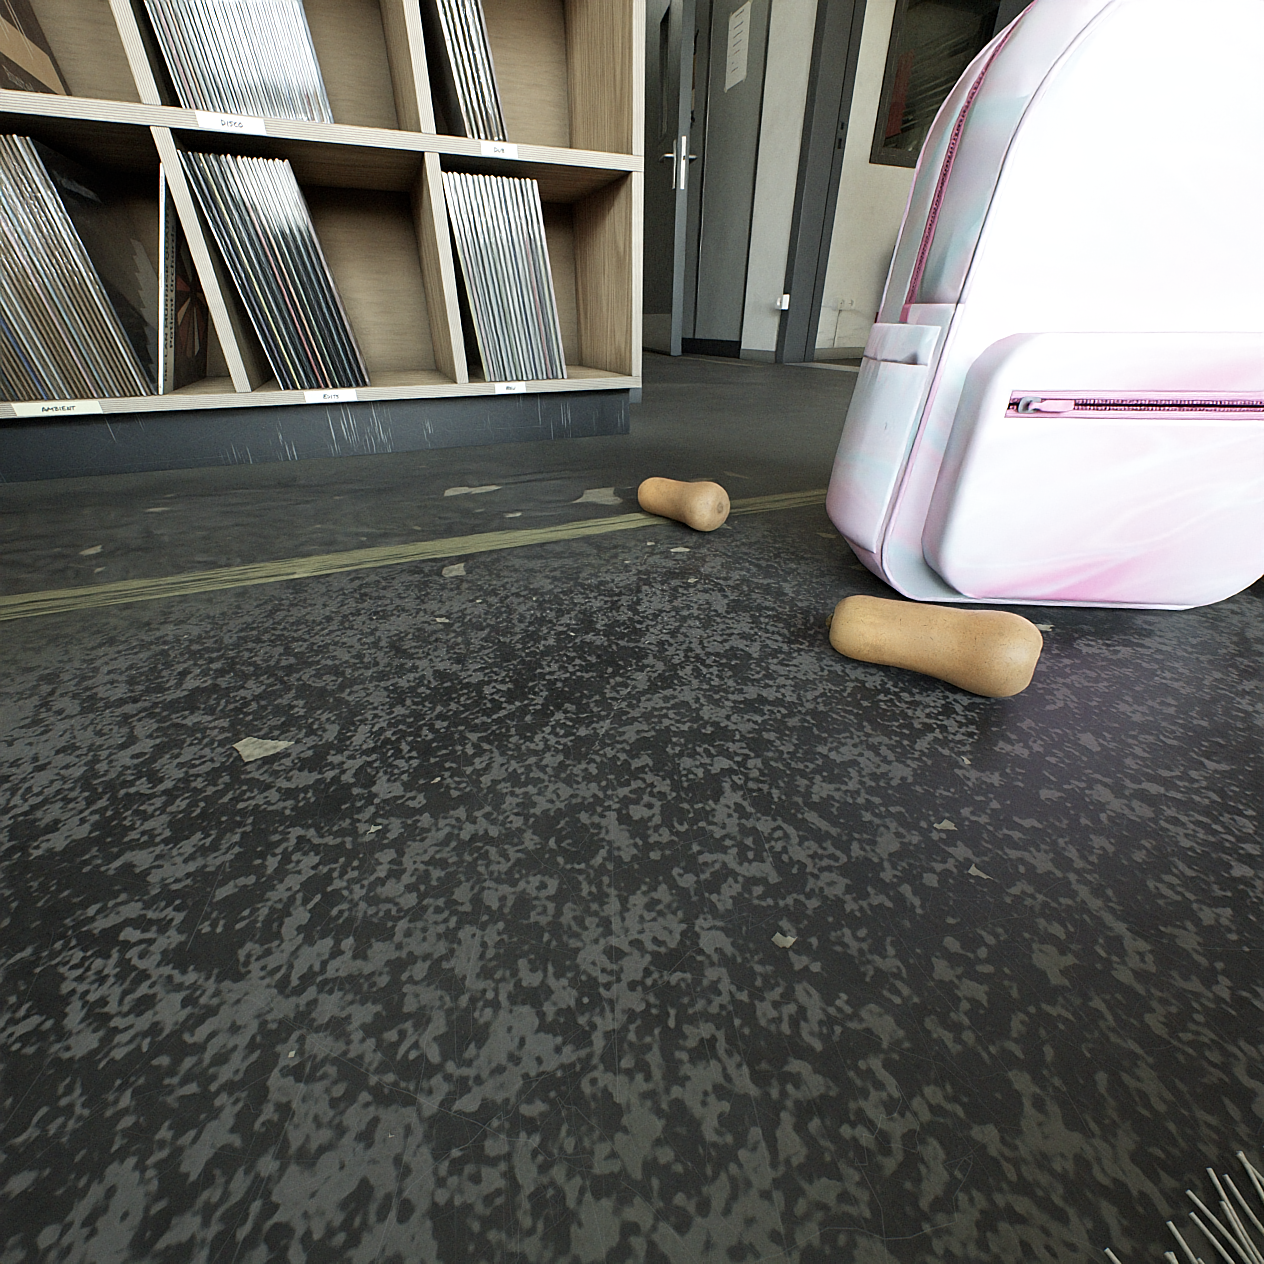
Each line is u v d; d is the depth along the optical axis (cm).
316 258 88.4
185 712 36.9
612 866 26.5
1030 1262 15.4
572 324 138.6
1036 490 40.8
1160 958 22.6
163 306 84.5
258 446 99.1
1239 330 38.5
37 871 26.3
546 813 29.3
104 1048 19.9
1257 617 48.2
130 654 43.3
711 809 29.5
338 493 82.9
